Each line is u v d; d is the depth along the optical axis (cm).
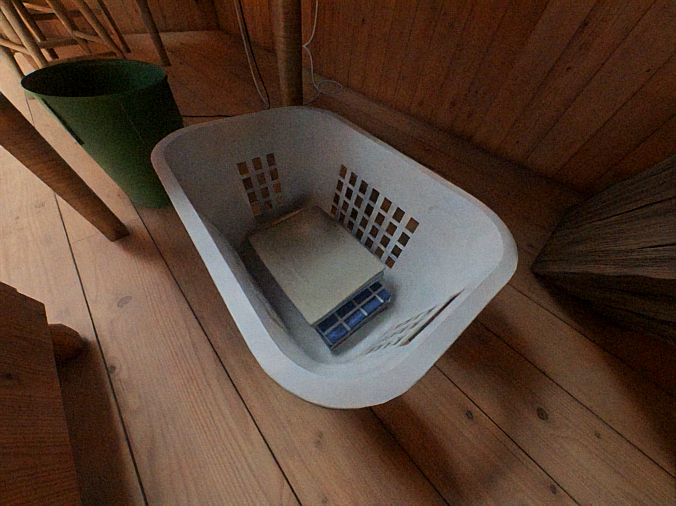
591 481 33.7
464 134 99.8
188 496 29.7
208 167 43.6
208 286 48.3
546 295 53.6
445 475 32.9
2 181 62.9
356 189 49.2
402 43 99.9
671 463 35.8
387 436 35.1
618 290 29.1
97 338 40.6
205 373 38.4
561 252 47.4
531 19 70.3
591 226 44.8
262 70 140.3
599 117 70.0
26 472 20.4
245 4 161.0
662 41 56.8
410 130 103.4
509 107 84.3
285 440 33.9
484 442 35.6
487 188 79.5
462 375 41.4
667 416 39.8
